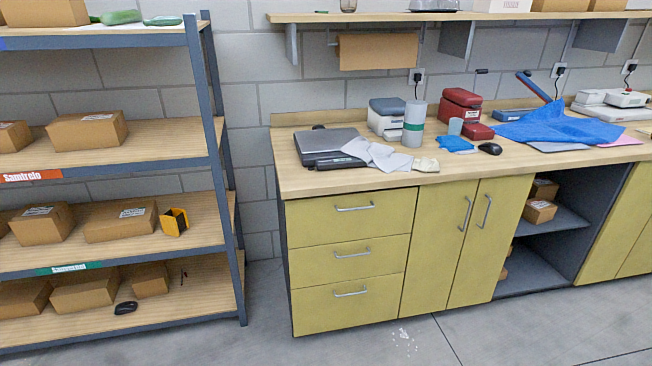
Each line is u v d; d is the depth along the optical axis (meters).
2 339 1.479
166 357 1.550
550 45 1.811
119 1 1.334
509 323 1.710
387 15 1.299
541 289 1.882
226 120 1.651
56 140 1.203
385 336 1.645
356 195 1.220
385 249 1.383
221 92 1.570
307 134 1.469
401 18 1.315
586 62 1.908
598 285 1.936
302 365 1.516
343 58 1.494
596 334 1.653
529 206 1.652
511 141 1.523
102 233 1.404
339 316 1.531
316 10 1.495
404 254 1.420
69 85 1.440
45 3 1.022
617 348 1.587
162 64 1.474
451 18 1.354
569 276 1.815
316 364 1.520
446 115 1.712
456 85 1.813
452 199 1.324
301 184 1.173
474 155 1.387
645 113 1.765
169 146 1.273
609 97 1.856
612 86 2.028
